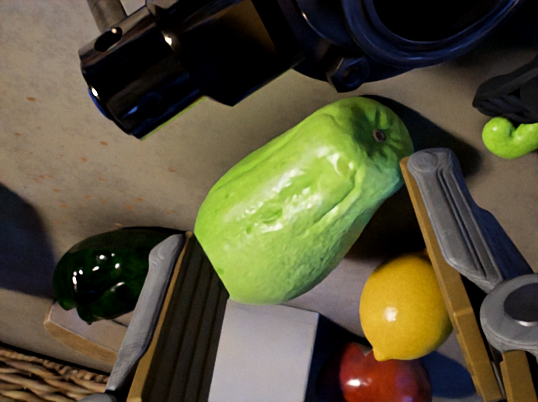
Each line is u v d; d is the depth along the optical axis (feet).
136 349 0.442
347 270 1.481
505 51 0.849
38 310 2.247
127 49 0.528
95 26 0.977
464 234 0.398
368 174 0.886
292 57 0.565
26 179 1.442
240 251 1.009
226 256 1.028
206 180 1.282
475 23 0.552
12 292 2.141
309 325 1.700
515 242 1.231
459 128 0.994
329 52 0.607
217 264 1.054
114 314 1.495
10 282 2.060
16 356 2.705
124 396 0.426
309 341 1.676
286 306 1.726
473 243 0.390
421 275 1.210
